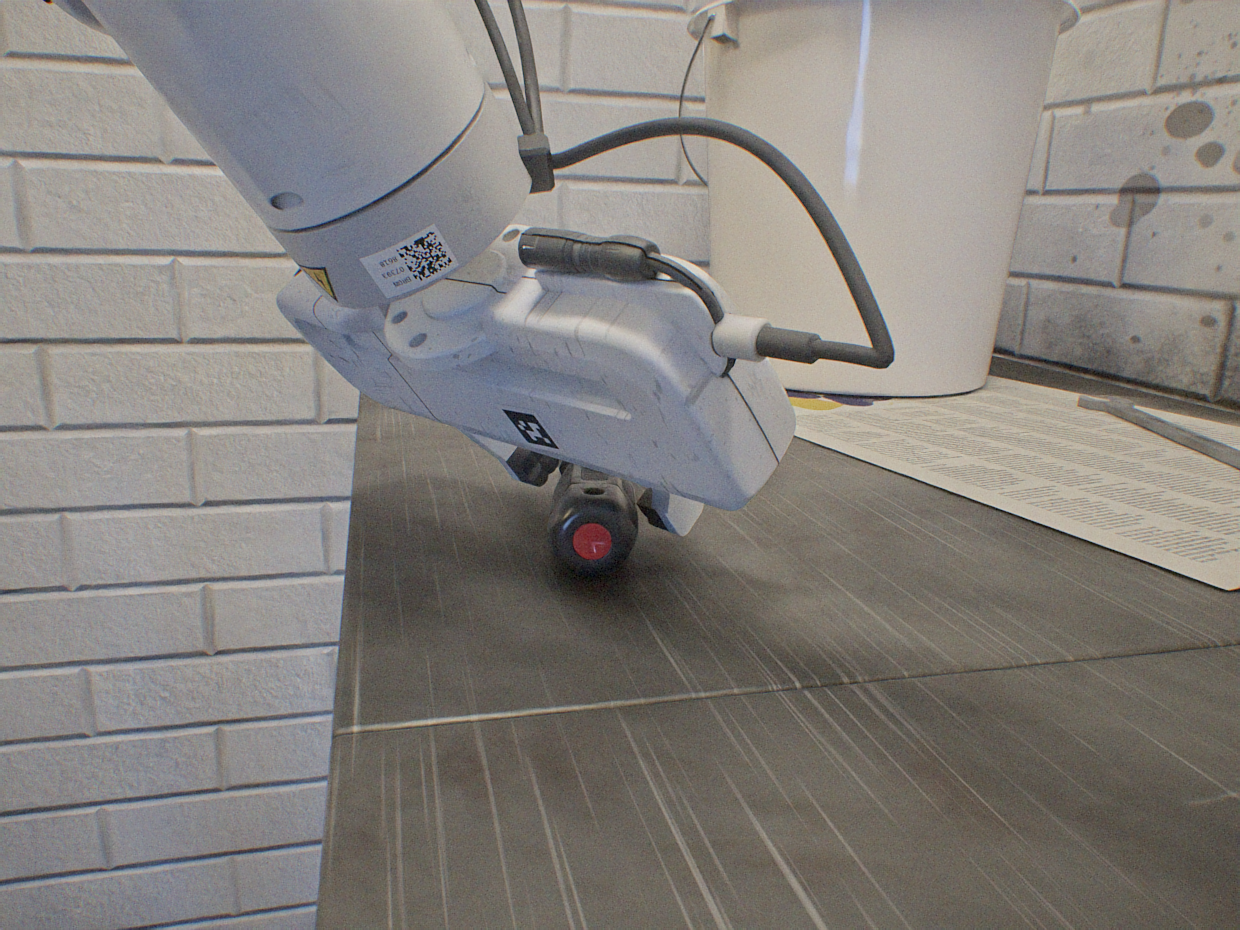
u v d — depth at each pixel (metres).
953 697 0.249
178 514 0.857
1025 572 0.341
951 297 0.645
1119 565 0.351
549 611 0.294
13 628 0.848
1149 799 0.207
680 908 0.170
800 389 0.674
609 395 0.272
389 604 0.296
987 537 0.378
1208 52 0.683
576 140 0.856
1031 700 0.248
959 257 0.637
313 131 0.225
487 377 0.313
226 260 0.811
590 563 0.317
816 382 0.666
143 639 0.879
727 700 0.243
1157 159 0.731
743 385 0.261
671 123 0.245
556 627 0.283
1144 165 0.744
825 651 0.273
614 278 0.241
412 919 0.165
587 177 0.867
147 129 0.770
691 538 0.366
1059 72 0.832
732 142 0.234
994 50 0.596
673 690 0.248
